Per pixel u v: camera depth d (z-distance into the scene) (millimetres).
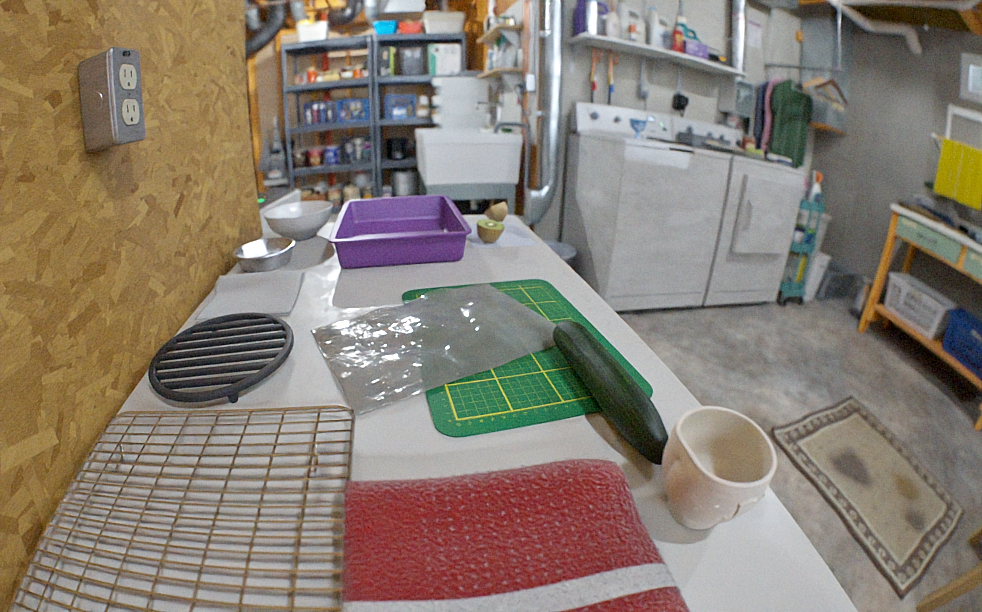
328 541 244
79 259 299
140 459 287
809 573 187
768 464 217
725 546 225
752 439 242
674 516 252
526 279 625
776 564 202
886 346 1786
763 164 1793
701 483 209
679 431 241
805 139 2170
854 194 2222
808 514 933
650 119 2179
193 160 550
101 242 336
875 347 1782
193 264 568
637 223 1881
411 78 3572
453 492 254
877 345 1802
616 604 183
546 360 433
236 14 626
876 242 2082
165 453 298
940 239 1233
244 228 798
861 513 864
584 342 396
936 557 595
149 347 434
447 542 227
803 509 955
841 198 2367
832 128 2106
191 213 557
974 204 996
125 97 290
